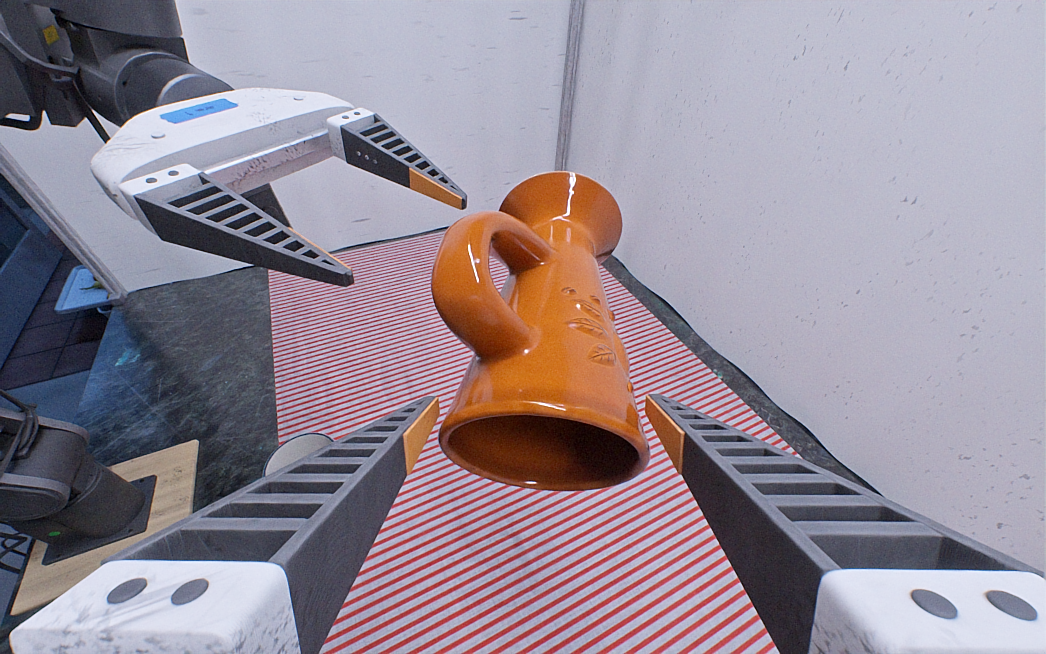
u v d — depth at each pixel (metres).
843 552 0.069
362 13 0.699
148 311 0.786
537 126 0.979
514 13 0.798
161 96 0.221
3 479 0.373
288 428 0.612
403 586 0.469
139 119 0.209
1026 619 0.051
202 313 0.787
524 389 0.133
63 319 1.881
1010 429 0.430
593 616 0.455
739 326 0.700
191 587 0.059
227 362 0.701
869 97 0.450
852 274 0.521
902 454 0.530
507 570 0.485
